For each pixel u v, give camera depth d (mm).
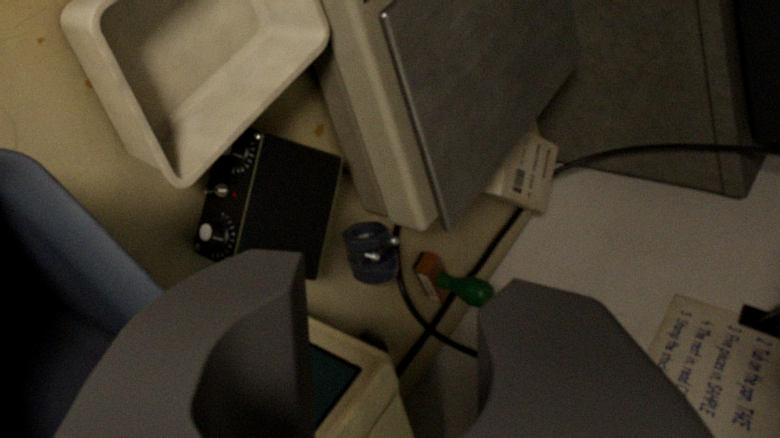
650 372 105
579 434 90
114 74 414
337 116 599
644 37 755
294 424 140
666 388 101
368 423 459
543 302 130
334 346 500
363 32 532
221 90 521
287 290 137
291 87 591
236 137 476
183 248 525
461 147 579
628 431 91
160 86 502
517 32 628
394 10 518
